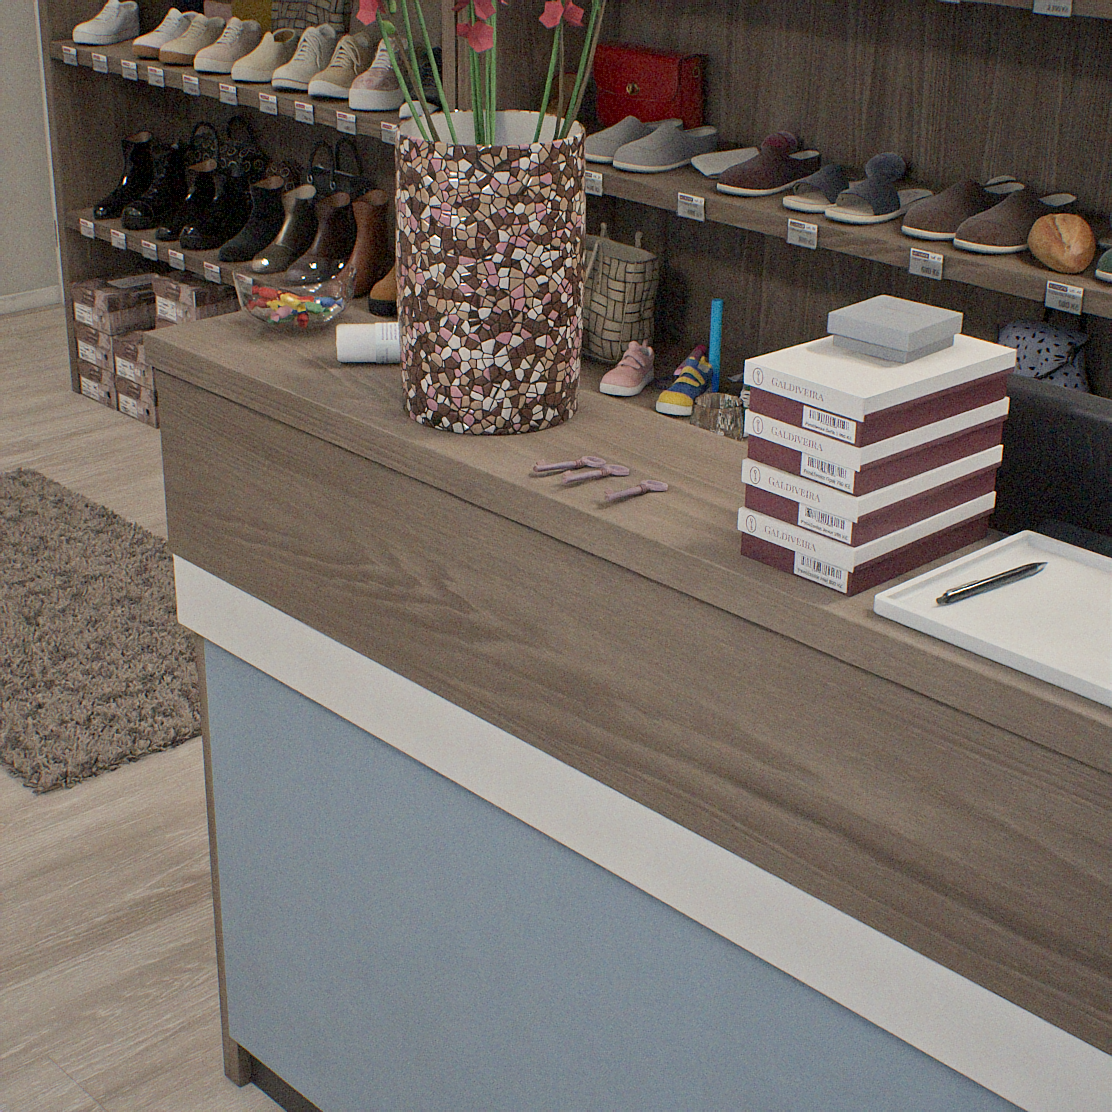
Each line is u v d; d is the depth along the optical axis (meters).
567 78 4.189
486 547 1.990
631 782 1.918
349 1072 2.550
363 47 4.586
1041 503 1.866
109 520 4.700
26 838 3.411
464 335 1.989
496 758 2.080
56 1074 2.822
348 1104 2.574
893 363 1.682
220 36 5.018
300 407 2.150
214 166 5.272
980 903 1.623
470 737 2.105
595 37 1.978
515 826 2.132
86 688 3.891
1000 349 1.724
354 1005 2.494
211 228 5.054
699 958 1.959
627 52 4.118
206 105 5.527
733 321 4.252
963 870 1.627
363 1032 2.495
